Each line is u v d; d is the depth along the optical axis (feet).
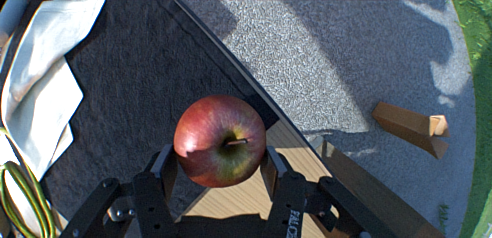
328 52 2.838
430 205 6.082
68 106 0.325
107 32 0.301
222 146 0.360
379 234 0.223
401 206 1.624
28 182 0.316
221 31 2.314
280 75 2.815
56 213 0.424
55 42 0.199
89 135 0.391
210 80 0.453
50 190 0.377
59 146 0.350
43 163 0.323
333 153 2.852
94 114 0.377
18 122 0.201
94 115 0.378
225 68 0.451
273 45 2.595
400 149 4.185
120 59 0.351
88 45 0.290
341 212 0.275
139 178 0.243
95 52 0.310
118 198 0.219
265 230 0.191
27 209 0.332
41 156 0.313
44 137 0.307
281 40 2.589
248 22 2.355
